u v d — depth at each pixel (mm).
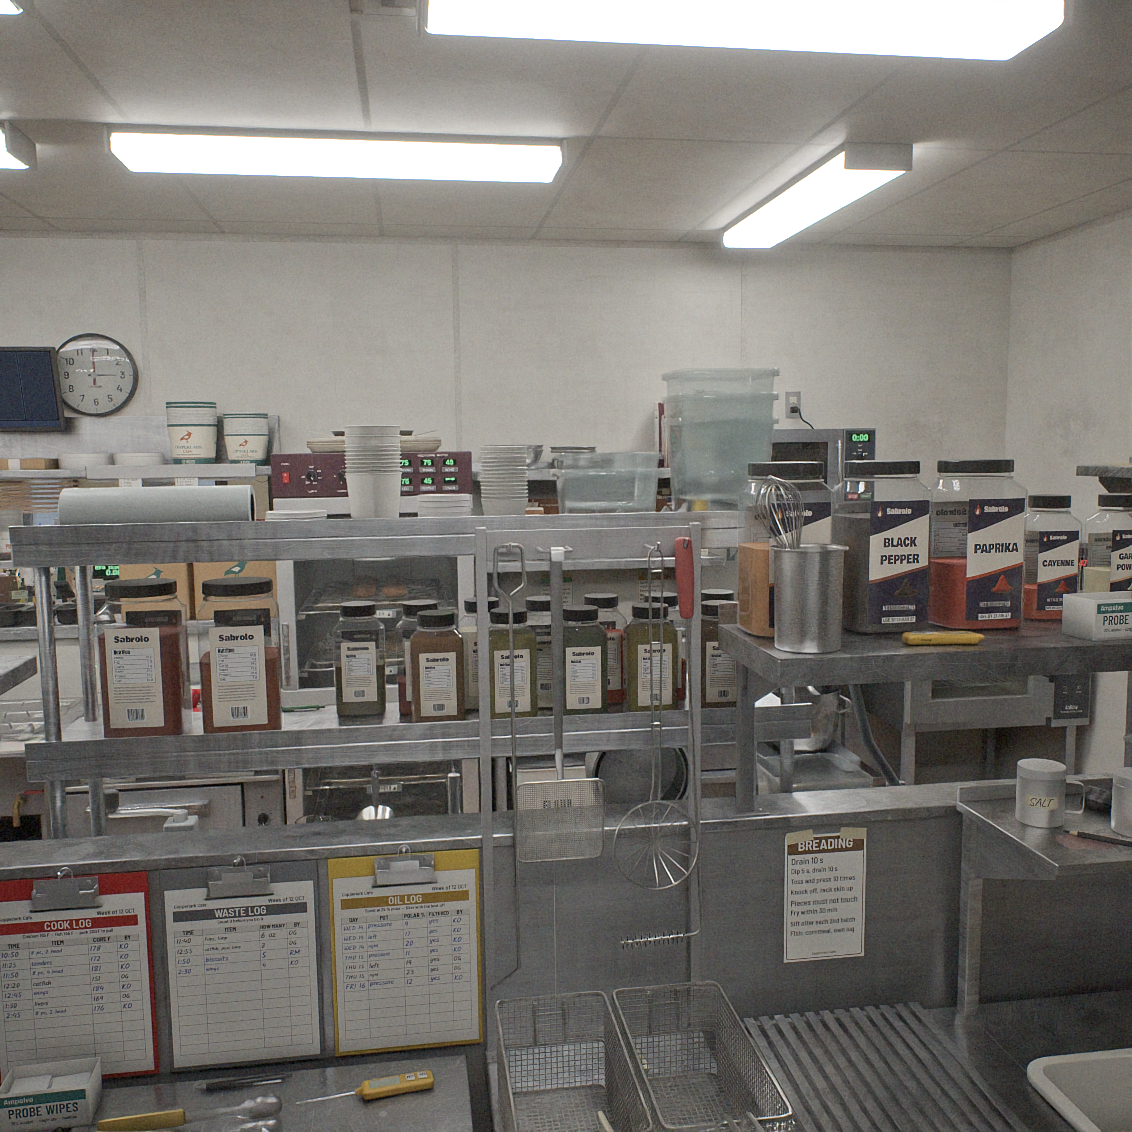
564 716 1796
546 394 4449
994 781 1891
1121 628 1550
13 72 2395
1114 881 1842
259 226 4067
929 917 1795
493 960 1664
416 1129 1479
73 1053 1589
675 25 1981
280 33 2190
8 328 4106
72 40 2214
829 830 1749
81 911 1568
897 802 1787
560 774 1589
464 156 2919
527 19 1945
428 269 4321
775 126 2869
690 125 2851
